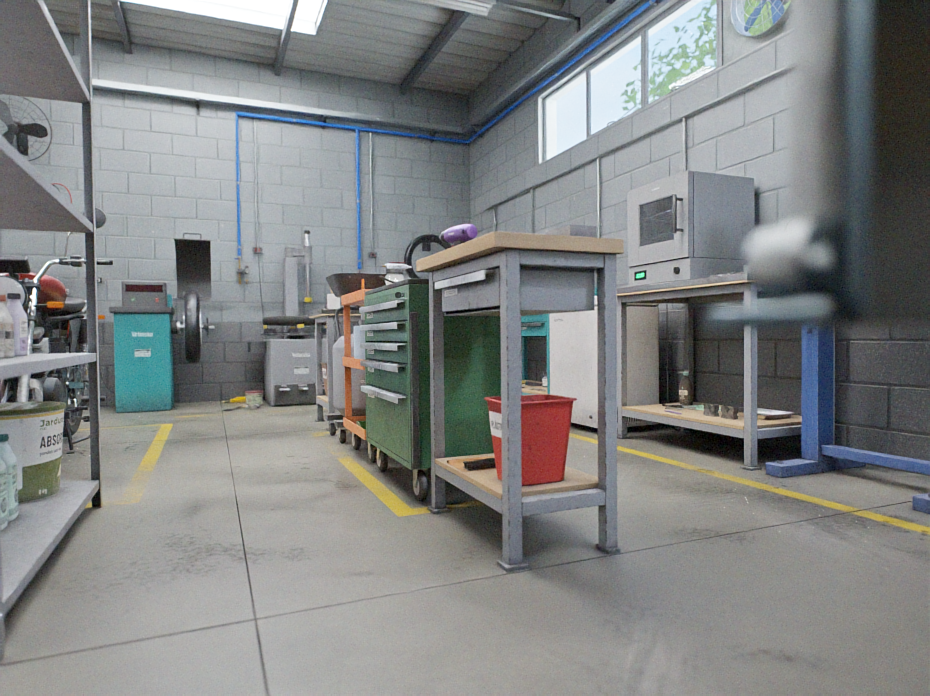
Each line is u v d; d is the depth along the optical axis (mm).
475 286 1778
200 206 5934
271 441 3623
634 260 3551
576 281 1709
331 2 5089
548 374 4353
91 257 2232
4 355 1672
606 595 1436
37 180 1501
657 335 3851
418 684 1077
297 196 6287
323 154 6382
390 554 1721
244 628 1292
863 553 1689
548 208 5419
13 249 5357
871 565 1602
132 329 5126
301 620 1325
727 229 3251
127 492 2450
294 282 6124
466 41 5722
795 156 347
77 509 1868
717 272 3229
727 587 1473
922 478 2541
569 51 4918
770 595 1426
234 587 1505
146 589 1499
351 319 4062
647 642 1215
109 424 4425
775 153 3247
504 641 1225
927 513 2050
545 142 5558
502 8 5176
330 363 4011
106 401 5653
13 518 1743
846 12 324
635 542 1799
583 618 1321
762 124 3317
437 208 6882
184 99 5818
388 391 2446
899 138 292
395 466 2888
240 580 1548
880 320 289
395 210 6693
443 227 6914
